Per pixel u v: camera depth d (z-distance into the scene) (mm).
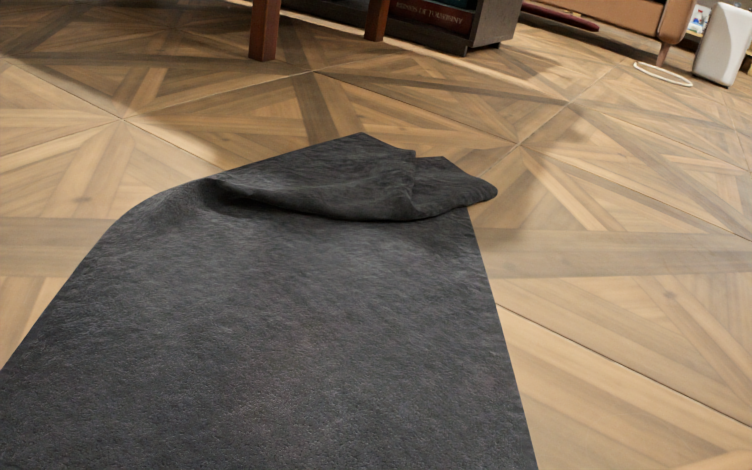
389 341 440
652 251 670
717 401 436
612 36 3092
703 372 469
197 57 1087
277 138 774
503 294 532
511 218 679
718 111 1697
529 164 857
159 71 970
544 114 1140
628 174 911
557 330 495
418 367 420
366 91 1049
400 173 672
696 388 448
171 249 496
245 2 1781
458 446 358
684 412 419
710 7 3721
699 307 570
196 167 656
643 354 481
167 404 346
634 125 1229
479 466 345
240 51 1176
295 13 1712
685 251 688
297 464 325
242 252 513
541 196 756
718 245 726
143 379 359
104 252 473
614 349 482
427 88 1145
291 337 425
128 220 525
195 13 1504
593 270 602
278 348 412
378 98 1021
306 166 699
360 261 533
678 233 735
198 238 520
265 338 419
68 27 1200
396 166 692
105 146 667
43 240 477
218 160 683
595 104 1331
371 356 422
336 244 552
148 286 445
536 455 364
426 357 431
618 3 2212
